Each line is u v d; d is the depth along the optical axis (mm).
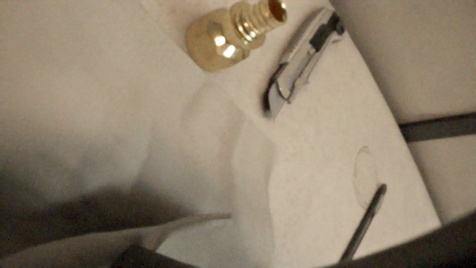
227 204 137
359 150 303
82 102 93
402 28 310
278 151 206
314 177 236
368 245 295
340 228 256
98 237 87
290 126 221
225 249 133
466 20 267
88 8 110
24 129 80
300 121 232
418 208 451
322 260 231
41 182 90
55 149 87
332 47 292
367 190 306
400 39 323
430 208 517
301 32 238
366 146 318
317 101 254
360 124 313
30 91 80
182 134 141
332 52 290
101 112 99
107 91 106
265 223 161
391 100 403
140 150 108
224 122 174
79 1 106
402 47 330
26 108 79
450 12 269
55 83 86
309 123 240
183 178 121
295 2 254
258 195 176
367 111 333
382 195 315
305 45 235
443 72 329
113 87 110
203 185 129
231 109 180
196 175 129
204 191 128
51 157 88
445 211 567
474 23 264
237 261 139
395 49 336
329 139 260
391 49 339
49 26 91
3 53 76
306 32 240
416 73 349
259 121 198
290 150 218
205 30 149
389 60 352
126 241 89
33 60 82
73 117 90
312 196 230
